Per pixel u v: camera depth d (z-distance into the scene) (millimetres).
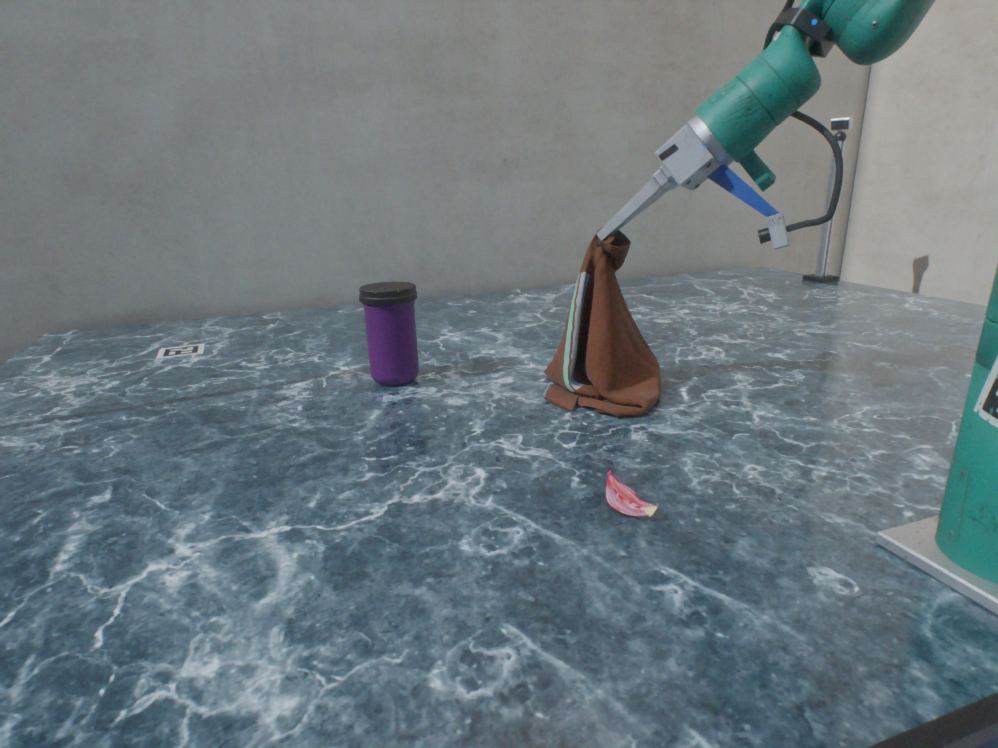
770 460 619
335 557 481
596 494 563
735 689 348
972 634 384
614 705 340
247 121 1301
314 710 343
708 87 1642
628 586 437
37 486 609
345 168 1393
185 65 1236
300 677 366
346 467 630
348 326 1231
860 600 416
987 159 1544
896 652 371
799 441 659
